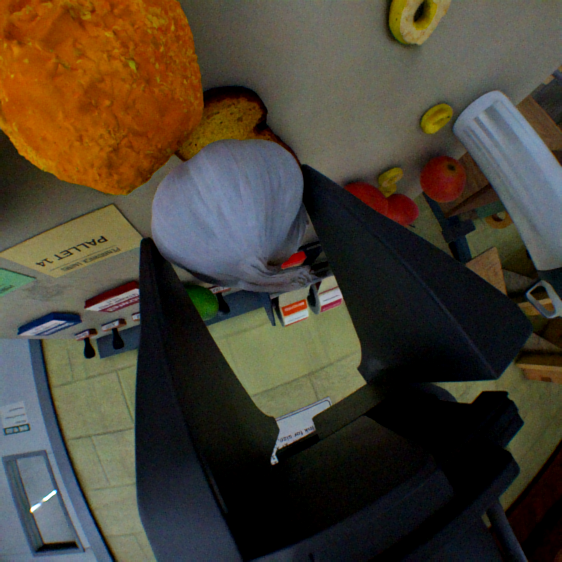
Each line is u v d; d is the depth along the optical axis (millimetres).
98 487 455
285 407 601
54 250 149
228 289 501
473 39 81
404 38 74
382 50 89
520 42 80
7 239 109
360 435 54
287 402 605
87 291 257
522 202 135
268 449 71
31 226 114
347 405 97
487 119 136
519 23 67
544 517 515
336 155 190
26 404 609
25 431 574
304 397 613
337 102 127
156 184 146
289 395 611
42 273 169
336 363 647
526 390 657
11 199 87
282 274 56
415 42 76
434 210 647
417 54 93
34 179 87
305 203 73
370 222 50
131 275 274
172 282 61
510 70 105
